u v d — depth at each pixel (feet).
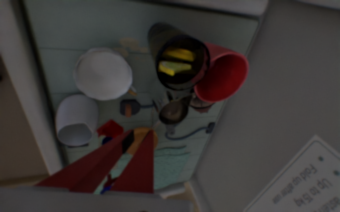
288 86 1.280
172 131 1.346
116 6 0.949
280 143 1.359
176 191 2.387
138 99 1.374
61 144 1.419
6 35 0.811
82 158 0.422
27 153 4.745
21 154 4.708
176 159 2.026
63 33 0.956
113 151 0.481
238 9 1.057
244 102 1.698
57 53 1.009
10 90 3.621
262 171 1.532
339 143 1.011
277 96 1.366
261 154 1.534
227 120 1.952
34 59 0.999
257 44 1.524
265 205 1.516
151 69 1.245
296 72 1.221
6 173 4.965
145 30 1.069
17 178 5.185
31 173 5.244
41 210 0.201
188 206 0.203
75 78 0.940
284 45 1.295
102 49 0.905
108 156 0.452
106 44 1.055
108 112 1.369
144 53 1.156
